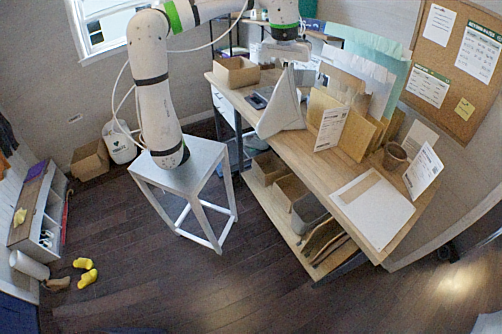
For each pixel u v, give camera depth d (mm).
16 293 494
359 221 576
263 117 852
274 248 1381
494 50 274
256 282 1194
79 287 935
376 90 626
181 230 1325
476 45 337
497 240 1071
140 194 1691
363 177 712
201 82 2244
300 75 1253
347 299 1066
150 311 969
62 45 1047
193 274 1212
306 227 1145
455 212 644
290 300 1097
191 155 893
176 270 1220
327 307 1041
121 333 592
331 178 717
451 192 656
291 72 754
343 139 807
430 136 640
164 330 864
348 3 780
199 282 1173
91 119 1727
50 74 1124
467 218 568
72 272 1024
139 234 1397
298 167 757
